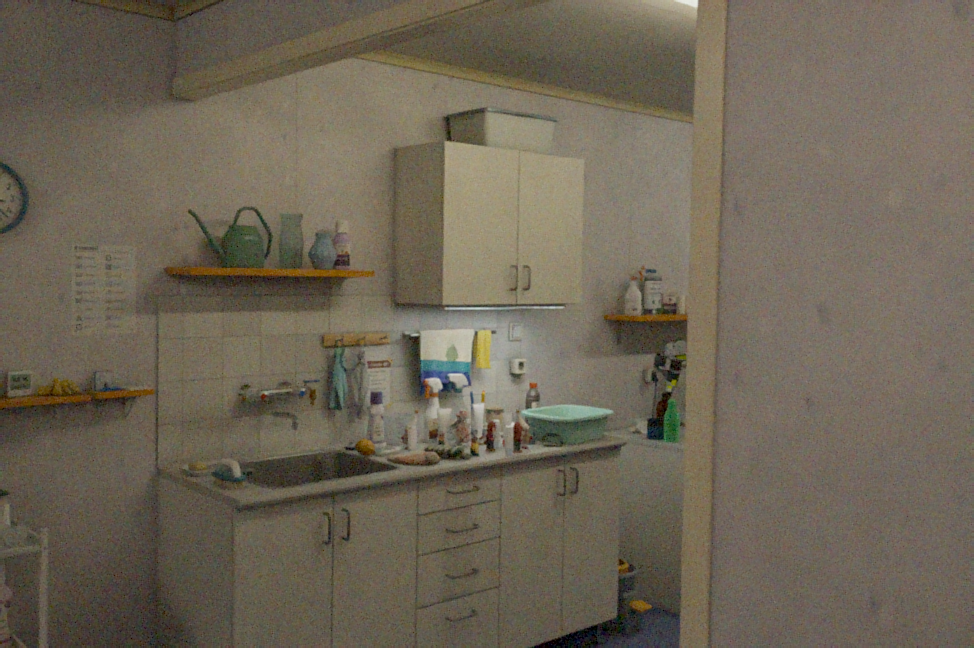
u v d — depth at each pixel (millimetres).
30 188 3021
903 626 1435
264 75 2905
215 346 3447
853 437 1486
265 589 2984
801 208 1545
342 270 3563
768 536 1601
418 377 4069
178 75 3295
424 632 3418
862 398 1474
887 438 1446
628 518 4735
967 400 1360
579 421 3912
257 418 3572
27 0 2993
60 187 3079
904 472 1428
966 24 1353
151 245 3283
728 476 1657
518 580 3720
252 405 3556
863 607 1481
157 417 3323
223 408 3479
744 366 1629
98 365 3184
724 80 1649
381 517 3267
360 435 3884
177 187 3335
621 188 4898
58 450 3113
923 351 1404
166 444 3344
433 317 4108
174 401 3355
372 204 3880
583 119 4686
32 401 2912
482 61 4021
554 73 4235
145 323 3282
